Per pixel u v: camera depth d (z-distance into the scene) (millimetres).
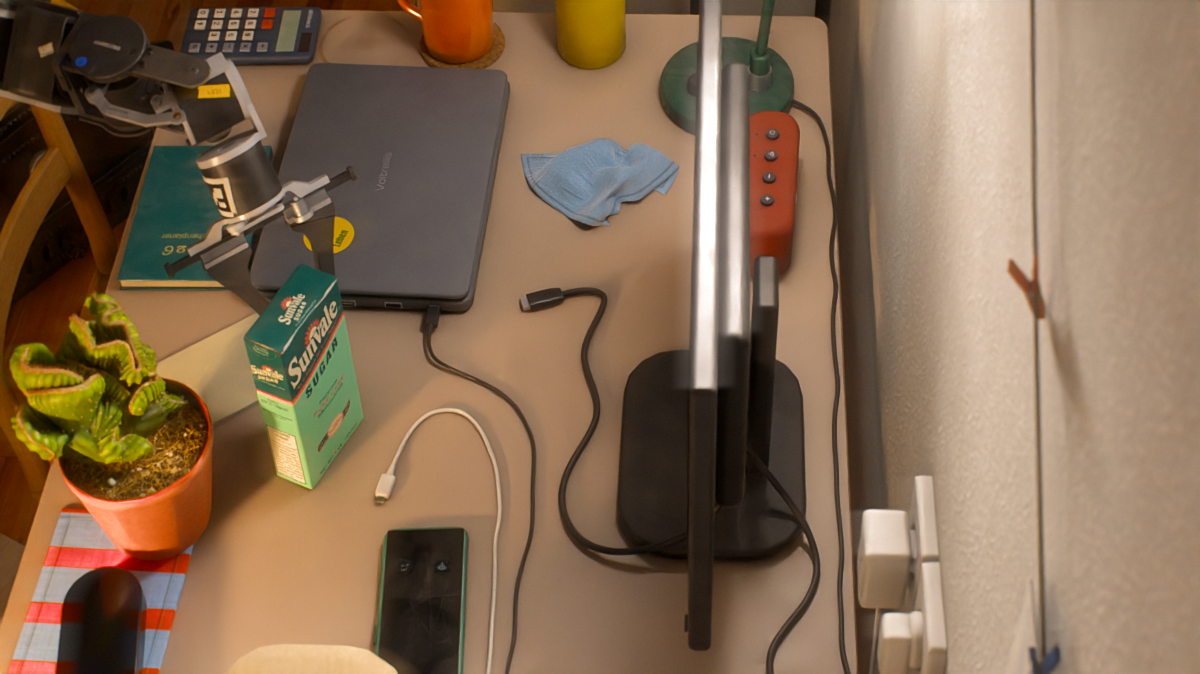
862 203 1887
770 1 1820
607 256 1779
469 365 1692
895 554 1260
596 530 1565
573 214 1814
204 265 1522
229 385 1680
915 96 1430
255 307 1540
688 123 1882
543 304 1731
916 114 1421
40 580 1545
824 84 1935
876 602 1296
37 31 1506
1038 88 902
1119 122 724
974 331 1096
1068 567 805
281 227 1784
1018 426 938
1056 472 836
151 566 1550
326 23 2028
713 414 1194
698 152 1328
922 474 1335
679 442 1606
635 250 1783
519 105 1928
